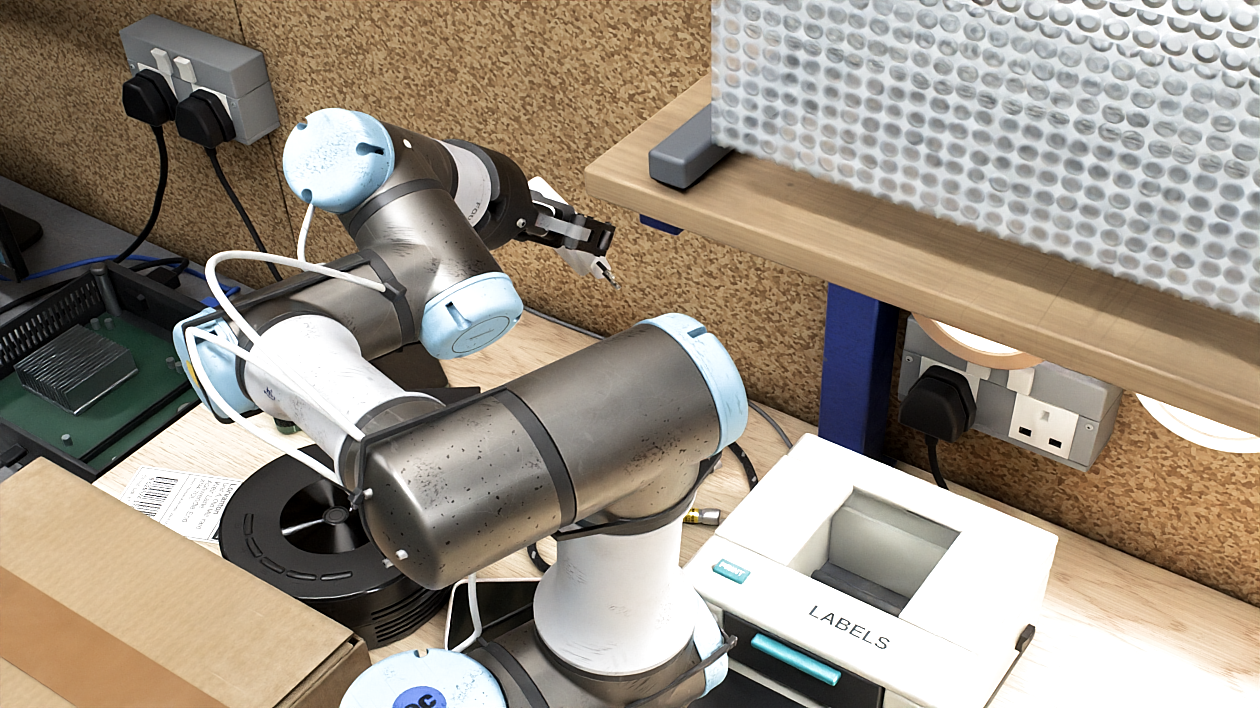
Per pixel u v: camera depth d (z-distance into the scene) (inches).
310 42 52.63
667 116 31.38
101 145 65.58
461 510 25.31
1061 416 41.03
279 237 61.83
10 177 72.59
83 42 61.21
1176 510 43.01
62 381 58.46
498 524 25.70
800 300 46.53
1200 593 43.70
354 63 51.94
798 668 37.15
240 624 36.61
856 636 37.07
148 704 34.86
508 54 47.23
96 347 59.75
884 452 48.65
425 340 33.86
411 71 50.46
